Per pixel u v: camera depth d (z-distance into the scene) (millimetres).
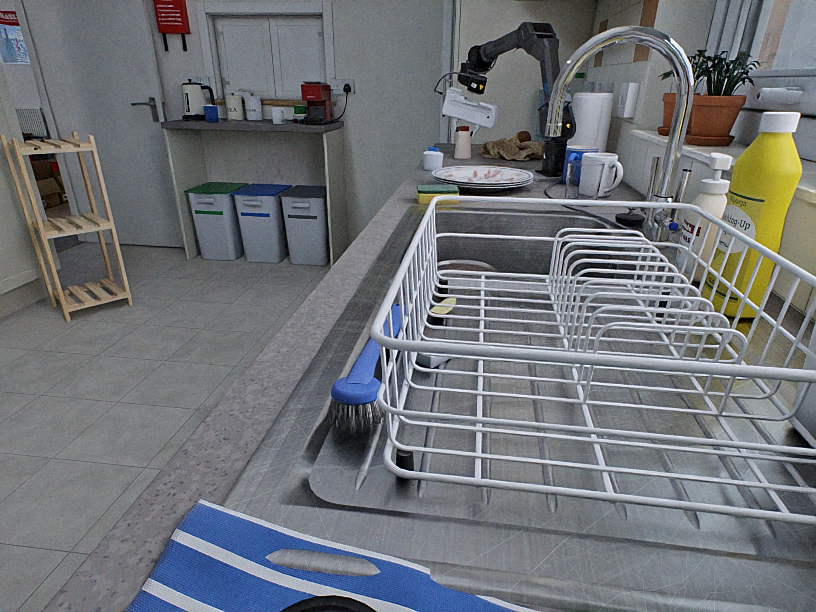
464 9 2116
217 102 3531
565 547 313
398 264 788
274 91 3544
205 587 287
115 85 3443
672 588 289
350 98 3425
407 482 371
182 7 3303
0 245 2624
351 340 557
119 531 325
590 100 1491
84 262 3557
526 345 560
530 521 339
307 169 3660
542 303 670
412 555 307
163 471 374
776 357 531
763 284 593
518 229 1108
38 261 2775
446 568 297
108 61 3387
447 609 276
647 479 376
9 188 2653
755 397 430
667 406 461
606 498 325
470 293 700
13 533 1458
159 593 285
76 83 3476
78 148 2505
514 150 1895
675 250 861
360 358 452
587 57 786
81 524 1486
